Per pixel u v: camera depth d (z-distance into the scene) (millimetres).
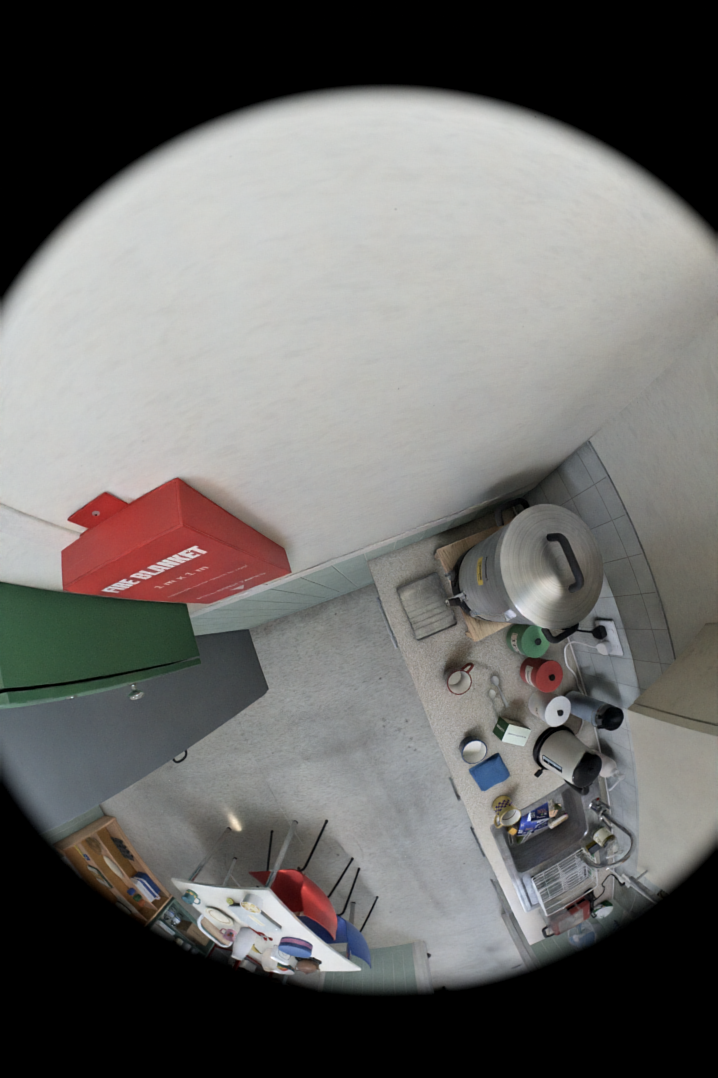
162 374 118
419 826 1408
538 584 446
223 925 530
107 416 118
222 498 268
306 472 292
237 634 1541
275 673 1658
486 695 837
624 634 603
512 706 827
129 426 135
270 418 196
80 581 180
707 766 144
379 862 1315
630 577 549
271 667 1666
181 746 731
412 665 859
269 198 60
